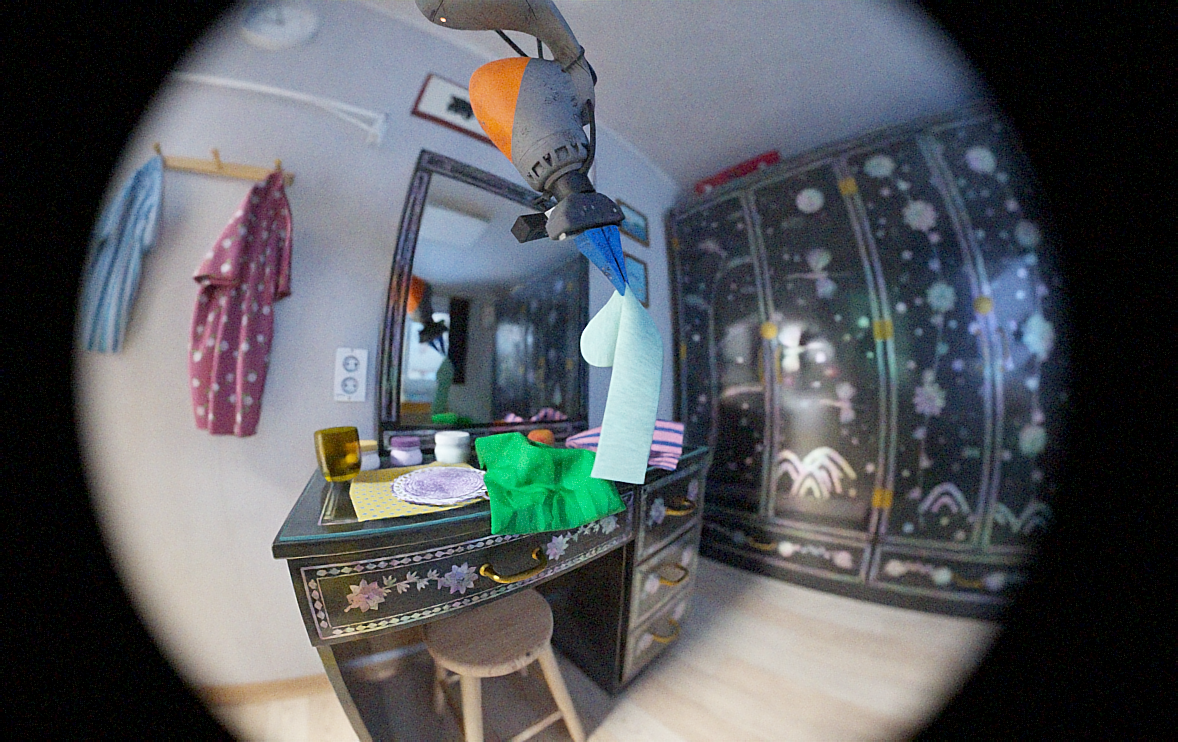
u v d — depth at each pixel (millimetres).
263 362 406
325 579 203
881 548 606
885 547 596
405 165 641
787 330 983
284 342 463
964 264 454
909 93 546
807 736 260
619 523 502
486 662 314
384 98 574
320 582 198
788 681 435
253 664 267
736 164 1396
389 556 254
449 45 690
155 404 253
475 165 787
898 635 410
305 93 421
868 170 673
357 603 218
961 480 442
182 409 297
